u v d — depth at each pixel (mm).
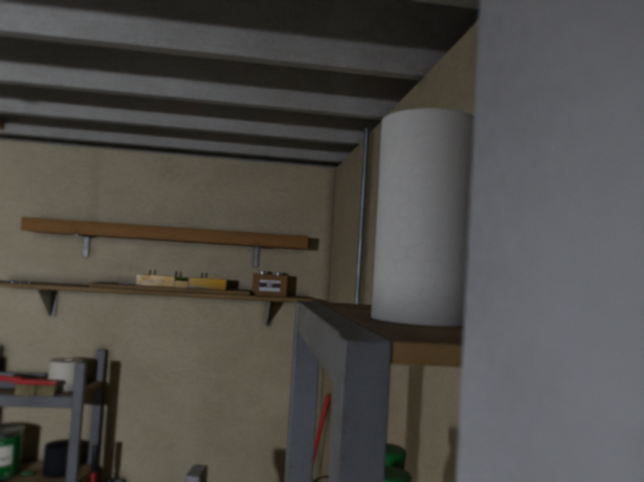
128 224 2486
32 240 2596
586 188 213
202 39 1332
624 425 190
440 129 588
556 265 224
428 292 580
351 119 2206
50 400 2240
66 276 2610
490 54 274
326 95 1782
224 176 2722
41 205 2607
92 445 2556
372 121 2217
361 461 423
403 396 1400
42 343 2585
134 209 2661
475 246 273
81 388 2254
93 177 2642
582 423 207
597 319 204
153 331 2652
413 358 433
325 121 2192
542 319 229
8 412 2555
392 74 1405
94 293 2623
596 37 214
